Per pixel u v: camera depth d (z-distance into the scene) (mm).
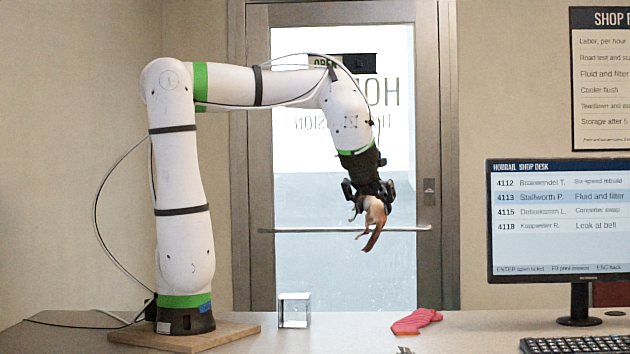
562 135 3795
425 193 3848
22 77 2371
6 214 2257
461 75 3821
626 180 2104
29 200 2414
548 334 2064
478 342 2010
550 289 3823
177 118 1886
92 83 2969
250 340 2086
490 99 3815
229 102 2100
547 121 3798
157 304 2105
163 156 1895
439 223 3852
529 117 3804
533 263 2103
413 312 2236
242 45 3882
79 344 2052
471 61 3815
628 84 3756
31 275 2415
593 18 3758
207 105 2040
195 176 1916
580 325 2133
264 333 2160
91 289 2925
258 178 3910
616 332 2053
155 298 2105
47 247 2541
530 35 3790
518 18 3791
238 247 3921
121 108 3305
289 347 2008
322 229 3830
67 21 2724
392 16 3836
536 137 3804
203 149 3925
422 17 3825
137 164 3516
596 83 3768
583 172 2115
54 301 2585
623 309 2324
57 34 2638
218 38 3902
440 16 3807
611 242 2092
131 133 3436
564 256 2098
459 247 3842
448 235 3839
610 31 3754
